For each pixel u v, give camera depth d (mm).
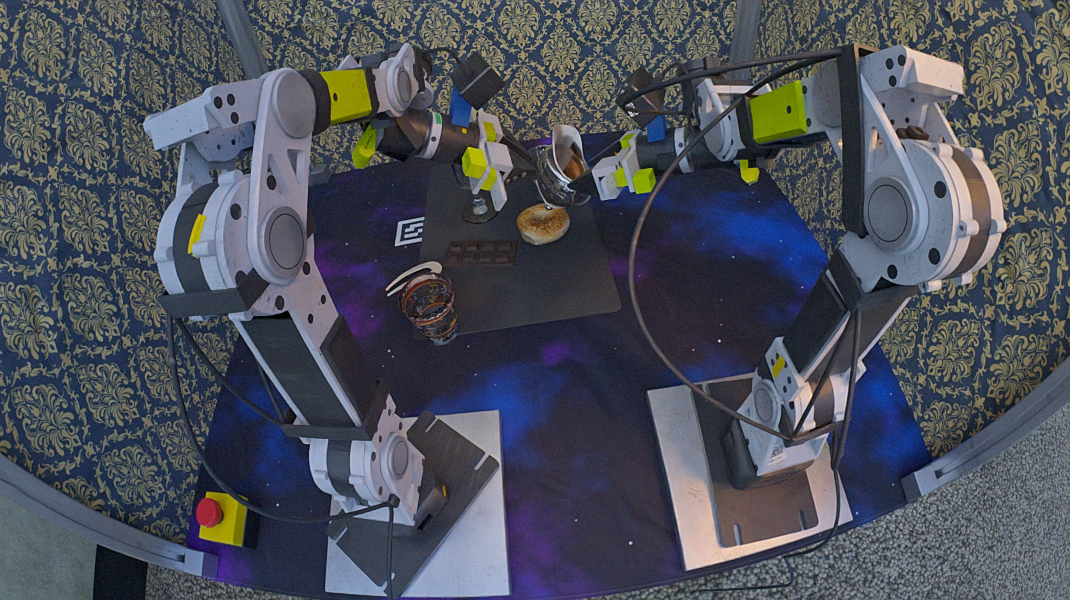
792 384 307
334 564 416
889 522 1017
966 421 361
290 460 520
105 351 362
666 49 805
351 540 427
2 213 180
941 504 994
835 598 915
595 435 520
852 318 227
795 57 194
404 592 397
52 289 273
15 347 205
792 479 428
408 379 592
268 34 663
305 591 407
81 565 685
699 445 480
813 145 318
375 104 314
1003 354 300
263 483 498
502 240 743
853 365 221
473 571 411
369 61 342
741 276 660
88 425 310
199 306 184
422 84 413
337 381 276
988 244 146
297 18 654
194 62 522
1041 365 235
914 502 1032
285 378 278
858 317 220
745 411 406
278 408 305
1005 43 197
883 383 510
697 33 773
